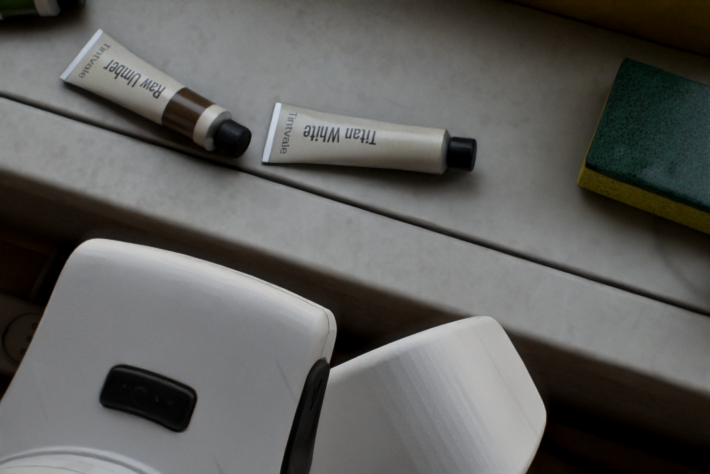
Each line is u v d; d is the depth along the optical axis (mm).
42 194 662
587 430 947
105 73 655
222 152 650
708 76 661
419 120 655
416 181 642
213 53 671
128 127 656
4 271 934
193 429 253
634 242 628
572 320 614
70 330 263
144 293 262
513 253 630
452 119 654
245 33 676
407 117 655
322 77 665
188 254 854
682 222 623
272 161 645
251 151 650
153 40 675
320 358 266
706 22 637
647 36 668
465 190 640
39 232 945
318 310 263
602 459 874
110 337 261
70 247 957
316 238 632
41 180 648
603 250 627
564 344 610
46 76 668
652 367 604
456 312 617
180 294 261
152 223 643
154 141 655
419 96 660
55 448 255
